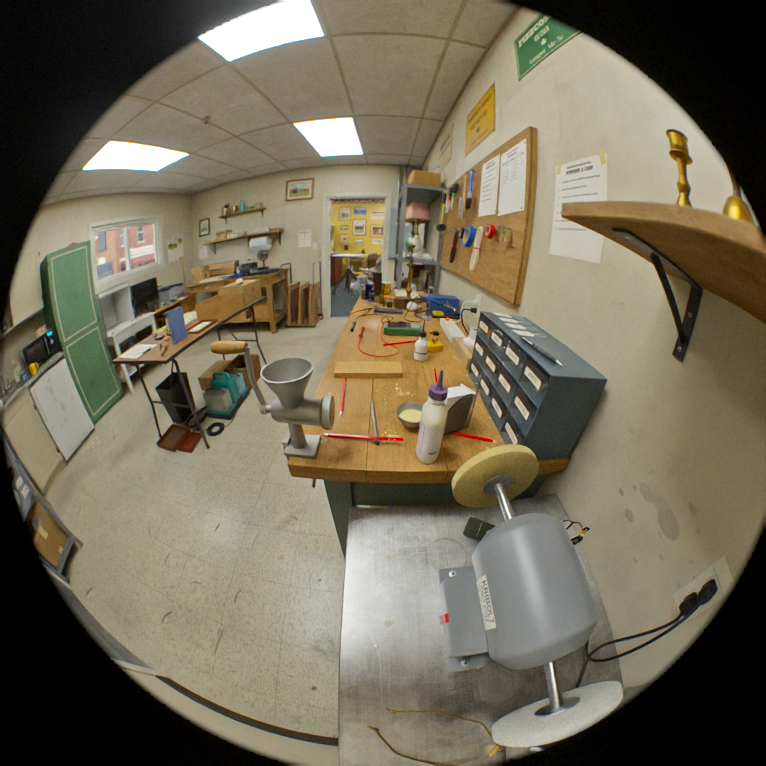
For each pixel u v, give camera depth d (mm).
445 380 760
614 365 375
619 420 355
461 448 515
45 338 590
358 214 7423
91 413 1281
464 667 198
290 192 3014
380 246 8056
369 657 224
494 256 878
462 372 812
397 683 183
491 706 124
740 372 96
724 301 112
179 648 351
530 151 488
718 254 51
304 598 811
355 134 1798
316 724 253
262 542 1021
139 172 1052
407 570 370
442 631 266
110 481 957
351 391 679
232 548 944
